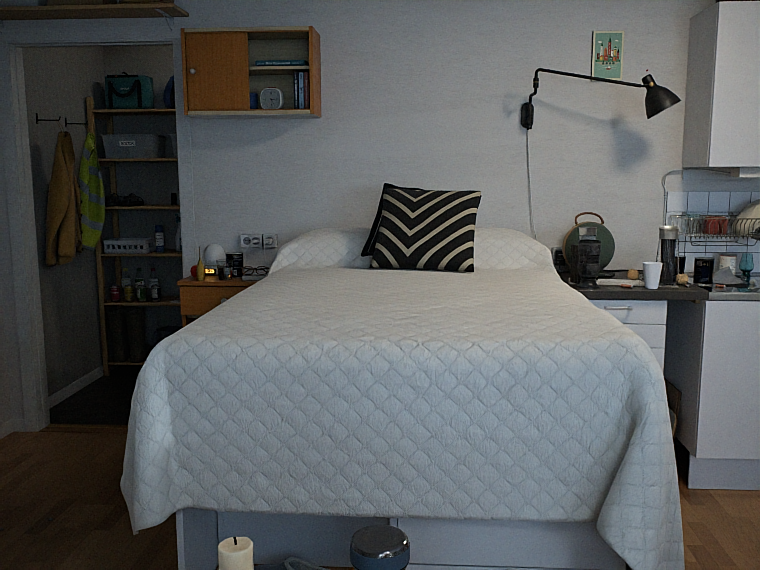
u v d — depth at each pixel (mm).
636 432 1625
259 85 3628
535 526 1787
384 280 2669
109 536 2847
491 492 1735
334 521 2117
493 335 1795
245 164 3704
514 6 3499
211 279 3483
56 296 4475
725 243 3592
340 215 3710
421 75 3578
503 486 1732
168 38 3627
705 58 3256
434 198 3047
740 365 3092
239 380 1737
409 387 1709
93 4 3449
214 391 1748
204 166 3720
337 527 2119
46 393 4080
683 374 3324
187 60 3413
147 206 4919
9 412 3982
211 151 3706
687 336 3276
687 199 3574
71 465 3539
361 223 3709
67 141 4224
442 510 1748
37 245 4255
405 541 548
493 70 3551
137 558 2684
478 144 3609
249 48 3604
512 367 1695
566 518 1724
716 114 3174
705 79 3254
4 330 3930
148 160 4834
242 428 1756
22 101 3808
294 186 3704
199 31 3383
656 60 3492
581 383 1683
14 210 3816
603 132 3559
